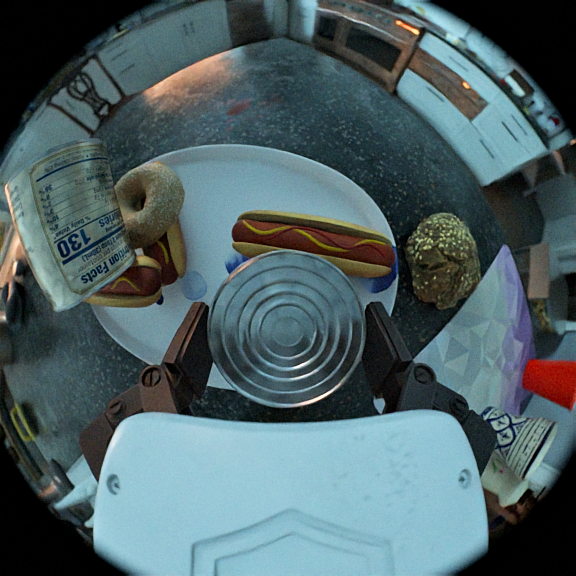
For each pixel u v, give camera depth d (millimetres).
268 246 156
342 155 203
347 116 207
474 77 467
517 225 1261
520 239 1254
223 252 184
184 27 552
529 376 184
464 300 202
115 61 484
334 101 208
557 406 354
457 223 171
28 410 149
